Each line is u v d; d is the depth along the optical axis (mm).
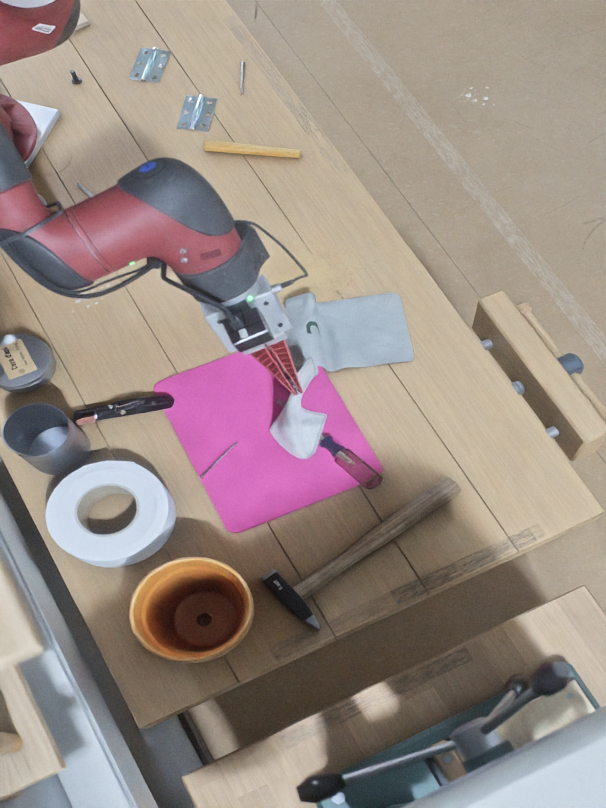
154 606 1225
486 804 690
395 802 1265
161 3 1710
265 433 1392
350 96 2744
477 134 2695
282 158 1583
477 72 2779
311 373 1312
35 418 1345
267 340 1069
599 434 1398
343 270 1501
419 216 2590
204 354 1445
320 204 1548
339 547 1331
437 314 1472
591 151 2673
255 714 2095
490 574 2215
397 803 1265
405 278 1496
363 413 1409
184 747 1902
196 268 1042
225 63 1659
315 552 1328
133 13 1701
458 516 1349
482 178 2638
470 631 2165
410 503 1337
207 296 1078
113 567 1320
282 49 2809
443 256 2542
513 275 2520
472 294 2498
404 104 2734
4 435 1286
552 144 2682
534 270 2526
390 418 1406
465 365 1439
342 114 2720
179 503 1355
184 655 1181
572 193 2620
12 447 1301
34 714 915
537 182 2633
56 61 1659
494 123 2709
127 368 1435
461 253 2545
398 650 2148
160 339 1454
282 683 2120
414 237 2564
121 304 1477
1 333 1457
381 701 1347
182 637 1272
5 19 1212
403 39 2825
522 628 1387
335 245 1519
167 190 974
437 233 2569
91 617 1293
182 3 1711
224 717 2092
